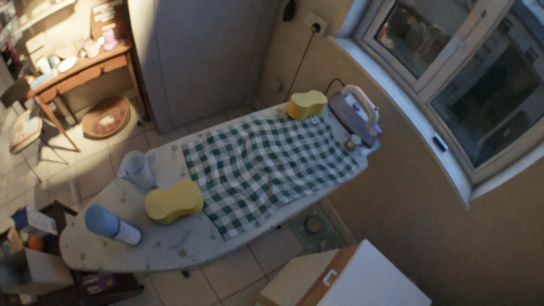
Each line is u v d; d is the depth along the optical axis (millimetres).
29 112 846
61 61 803
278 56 1402
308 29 1071
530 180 360
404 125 836
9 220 753
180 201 485
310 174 690
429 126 795
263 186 625
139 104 1686
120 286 903
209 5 939
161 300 1035
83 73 885
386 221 1121
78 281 434
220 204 574
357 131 868
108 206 480
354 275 566
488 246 561
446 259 790
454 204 710
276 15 1227
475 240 626
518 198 417
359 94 785
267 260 1345
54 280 330
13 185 904
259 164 657
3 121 1040
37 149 1161
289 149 718
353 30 958
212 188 591
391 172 989
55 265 377
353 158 768
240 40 1285
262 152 686
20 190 931
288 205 622
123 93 1589
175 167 593
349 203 1364
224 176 617
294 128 768
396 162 943
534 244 326
